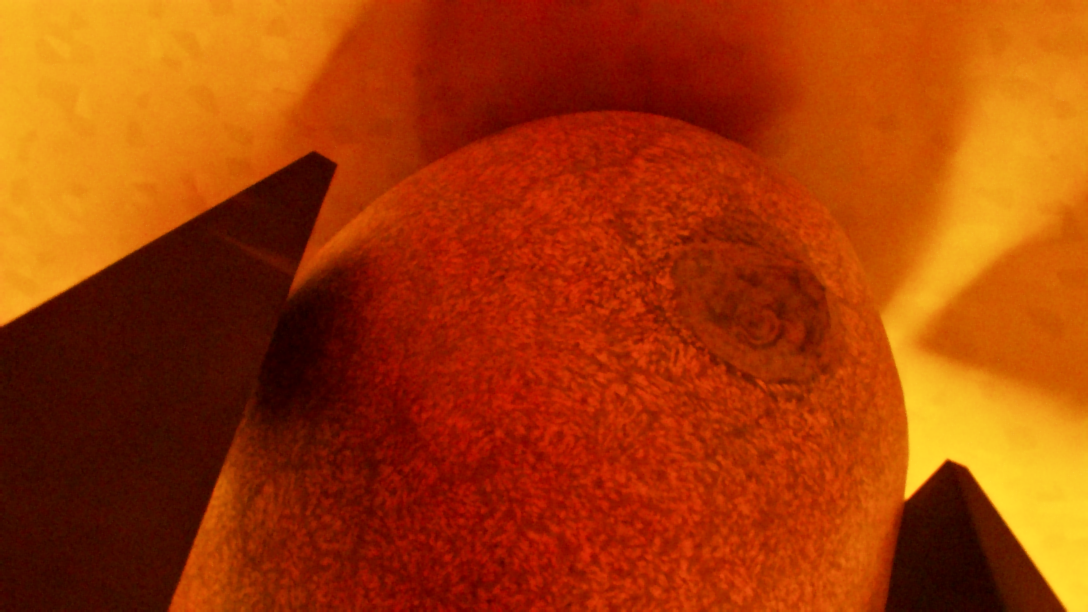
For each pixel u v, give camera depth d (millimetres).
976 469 159
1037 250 146
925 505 141
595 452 114
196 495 100
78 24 151
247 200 122
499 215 125
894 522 130
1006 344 151
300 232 122
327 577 116
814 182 147
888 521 128
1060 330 150
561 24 143
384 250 127
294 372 125
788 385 121
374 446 117
